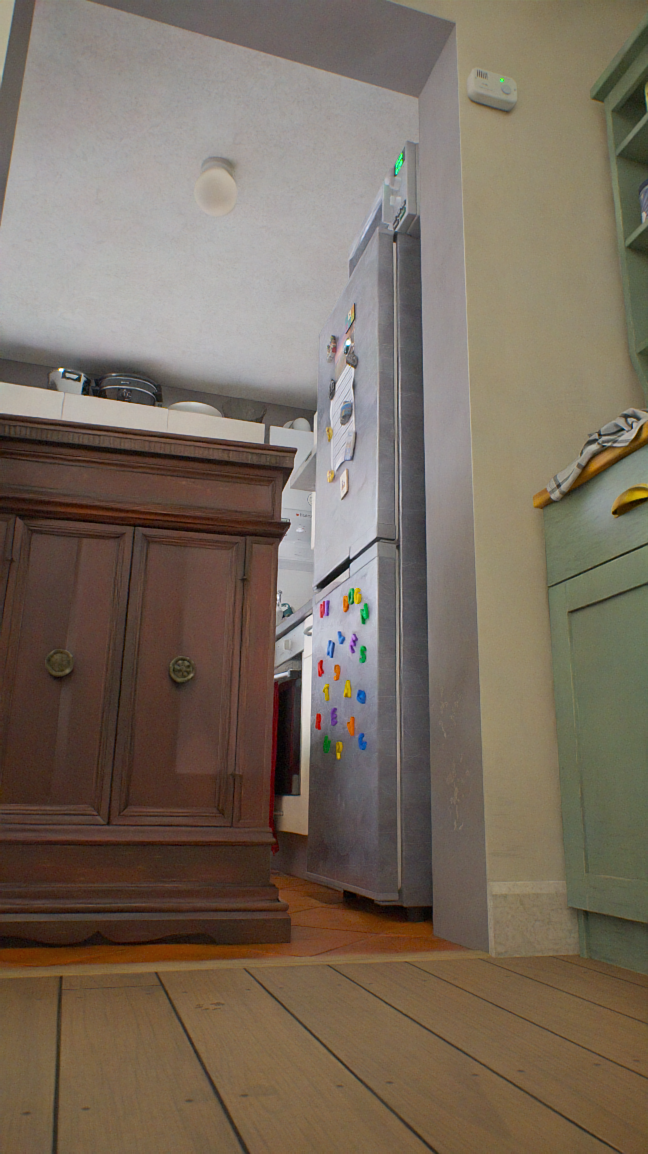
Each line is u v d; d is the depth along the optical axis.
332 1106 0.669
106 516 1.610
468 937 1.434
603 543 1.386
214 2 1.897
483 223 1.788
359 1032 0.888
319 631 2.313
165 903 1.427
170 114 2.626
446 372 1.780
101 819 1.465
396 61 2.039
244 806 1.533
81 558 1.592
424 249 1.987
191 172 2.866
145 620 1.589
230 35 1.978
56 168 2.860
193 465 1.689
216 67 2.455
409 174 2.164
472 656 1.527
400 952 1.375
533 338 1.744
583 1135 0.619
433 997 1.056
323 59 2.037
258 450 1.708
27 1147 0.579
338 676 2.090
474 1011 0.988
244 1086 0.712
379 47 2.002
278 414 4.506
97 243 3.241
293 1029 0.894
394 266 2.165
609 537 1.371
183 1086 0.709
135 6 1.910
